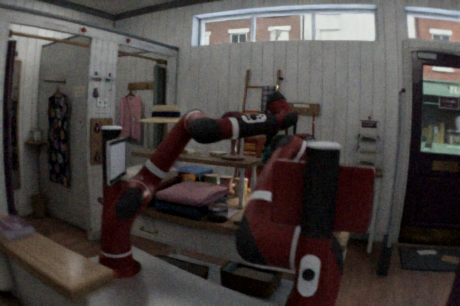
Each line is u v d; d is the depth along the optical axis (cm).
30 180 351.5
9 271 46.1
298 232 82.1
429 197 297.0
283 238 82.2
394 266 258.7
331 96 336.2
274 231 84.3
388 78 307.9
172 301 108.1
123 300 104.6
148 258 143.5
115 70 315.4
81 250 273.9
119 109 446.7
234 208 175.7
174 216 157.0
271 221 82.6
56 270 36.6
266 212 91.7
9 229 43.3
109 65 306.8
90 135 292.6
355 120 327.2
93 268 39.1
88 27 273.2
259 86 361.4
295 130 350.1
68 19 247.9
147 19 432.5
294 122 144.9
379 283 230.4
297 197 78.8
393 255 283.3
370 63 314.7
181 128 141.7
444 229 289.5
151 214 163.3
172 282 122.7
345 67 326.8
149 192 134.4
